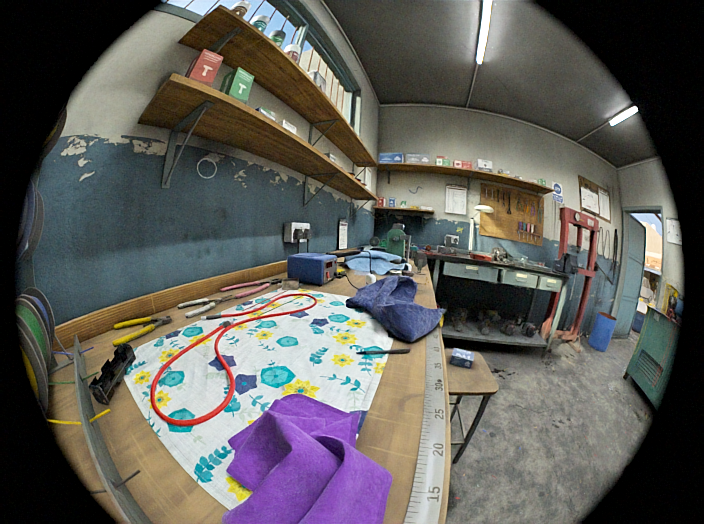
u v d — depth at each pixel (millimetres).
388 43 905
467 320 2023
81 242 145
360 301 483
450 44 734
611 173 837
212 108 263
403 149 2076
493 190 1811
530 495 276
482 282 2090
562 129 1064
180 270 426
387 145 2126
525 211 1709
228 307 444
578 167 1194
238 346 293
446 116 1780
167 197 347
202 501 60
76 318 131
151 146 252
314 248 1130
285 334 351
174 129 282
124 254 263
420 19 535
